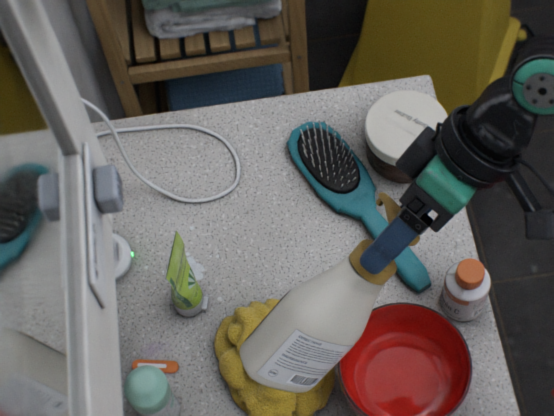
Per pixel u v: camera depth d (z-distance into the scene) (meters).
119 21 1.680
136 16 1.684
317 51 2.214
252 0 1.601
